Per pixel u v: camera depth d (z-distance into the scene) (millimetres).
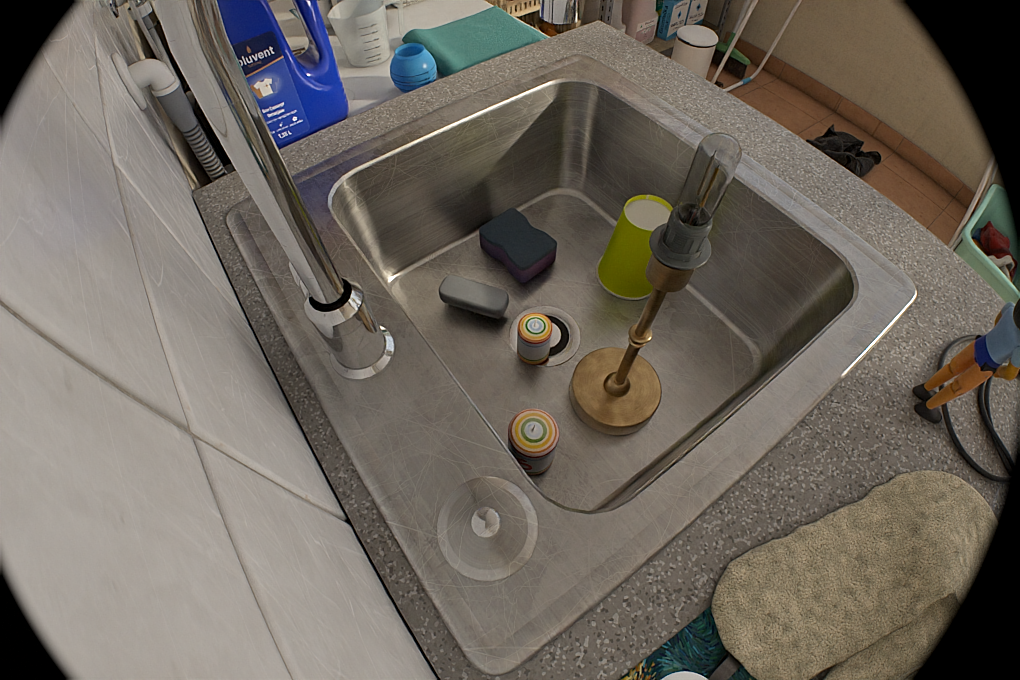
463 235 671
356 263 433
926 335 372
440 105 559
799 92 2069
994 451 313
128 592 81
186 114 496
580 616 282
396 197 558
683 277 327
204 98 176
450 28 742
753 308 541
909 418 335
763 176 472
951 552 256
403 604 291
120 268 175
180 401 169
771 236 475
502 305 571
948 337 369
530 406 538
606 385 512
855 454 324
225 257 449
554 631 276
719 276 563
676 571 293
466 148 569
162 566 97
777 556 285
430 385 366
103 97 297
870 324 376
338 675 148
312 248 263
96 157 215
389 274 634
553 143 648
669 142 527
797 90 2078
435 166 560
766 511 309
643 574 294
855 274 405
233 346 301
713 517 309
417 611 289
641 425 505
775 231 468
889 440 327
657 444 509
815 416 341
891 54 1631
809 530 293
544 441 440
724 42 2268
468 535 302
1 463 66
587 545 303
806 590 274
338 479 334
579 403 509
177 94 475
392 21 790
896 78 1673
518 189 673
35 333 97
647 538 301
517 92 563
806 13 1846
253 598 129
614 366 530
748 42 2169
